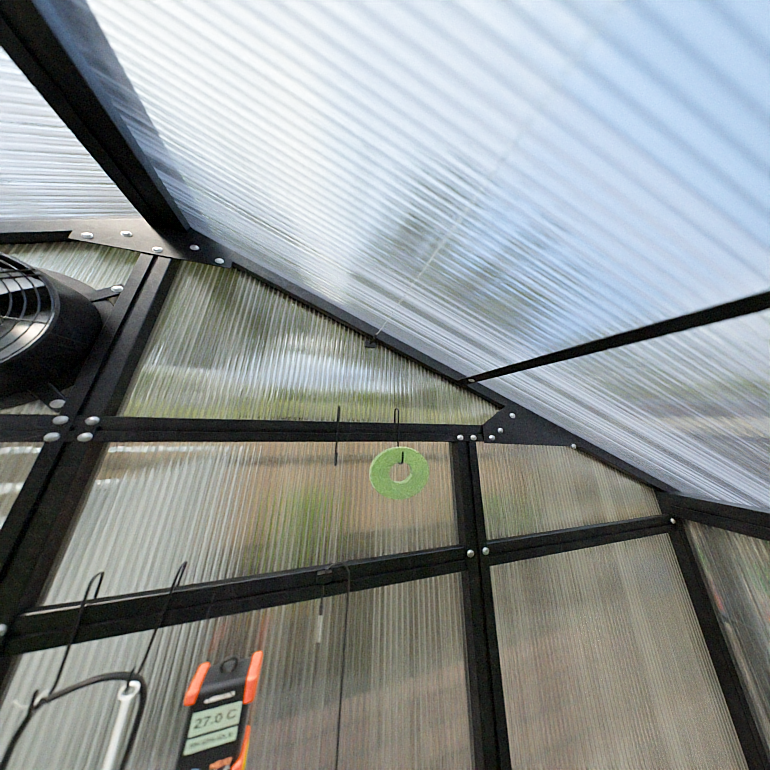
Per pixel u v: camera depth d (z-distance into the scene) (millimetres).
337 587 305
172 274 381
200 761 214
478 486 406
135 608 248
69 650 226
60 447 267
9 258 276
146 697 226
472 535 375
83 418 281
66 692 210
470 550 365
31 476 253
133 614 249
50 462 261
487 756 291
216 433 317
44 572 244
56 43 197
